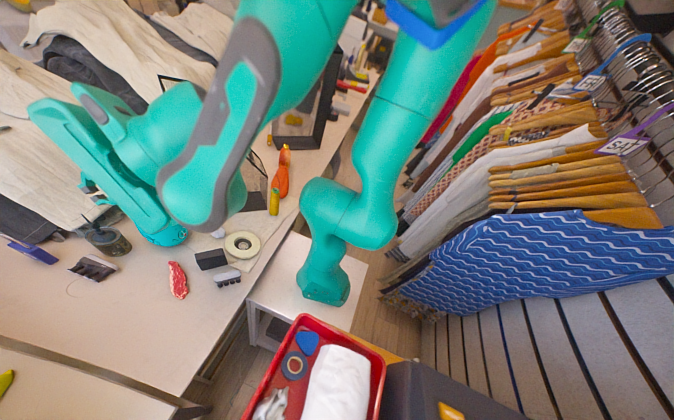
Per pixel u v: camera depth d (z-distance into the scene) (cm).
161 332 57.0
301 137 119.5
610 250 77.0
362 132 39.9
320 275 67.4
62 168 61.8
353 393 32.3
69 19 84.6
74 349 53.0
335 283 70.5
